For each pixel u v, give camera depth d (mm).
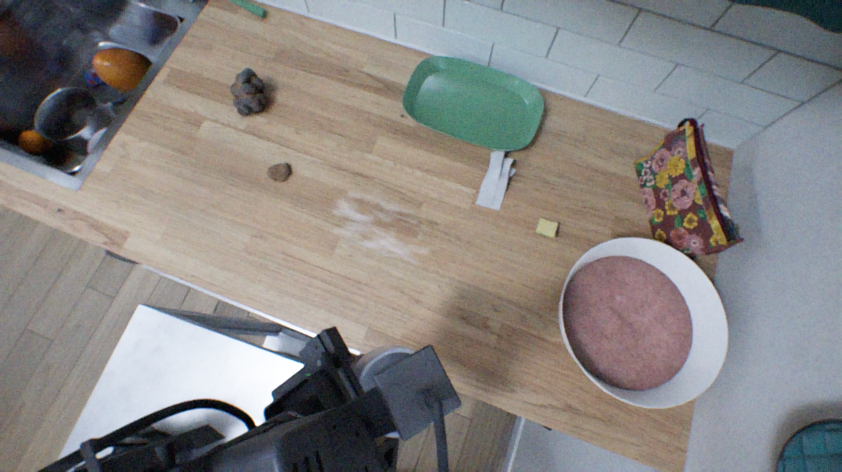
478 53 711
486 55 709
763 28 488
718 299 506
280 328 1331
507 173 660
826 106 523
